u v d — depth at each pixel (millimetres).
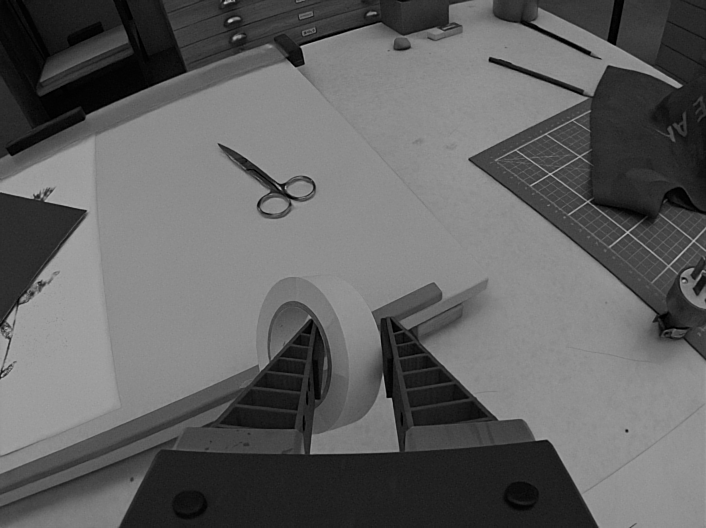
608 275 354
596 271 358
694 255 349
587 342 319
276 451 97
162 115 531
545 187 425
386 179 398
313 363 148
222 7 1917
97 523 271
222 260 361
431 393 127
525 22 672
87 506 279
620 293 341
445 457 83
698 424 260
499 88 553
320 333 166
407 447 101
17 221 432
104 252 386
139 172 458
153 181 444
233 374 294
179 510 68
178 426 276
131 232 398
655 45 2107
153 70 2512
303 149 442
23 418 283
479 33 667
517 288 359
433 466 81
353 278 333
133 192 437
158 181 442
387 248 347
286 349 153
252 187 415
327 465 83
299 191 402
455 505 71
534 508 68
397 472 80
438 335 341
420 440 99
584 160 444
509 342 329
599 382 297
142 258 374
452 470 80
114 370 305
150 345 316
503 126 499
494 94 545
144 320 331
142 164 467
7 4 2050
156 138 498
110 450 262
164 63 2553
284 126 474
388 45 665
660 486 240
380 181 398
